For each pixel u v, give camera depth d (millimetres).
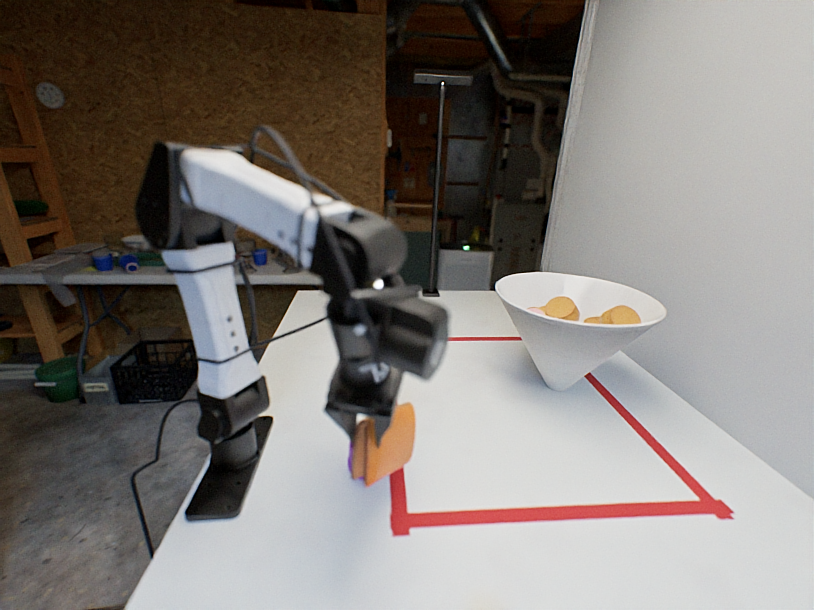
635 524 517
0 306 2447
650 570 461
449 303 1267
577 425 704
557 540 491
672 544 493
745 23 670
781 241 608
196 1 1994
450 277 2793
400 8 2687
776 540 506
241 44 2075
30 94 2050
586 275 1141
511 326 1109
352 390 427
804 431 579
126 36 2019
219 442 542
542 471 597
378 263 335
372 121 2267
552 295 870
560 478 586
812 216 567
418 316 334
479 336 1040
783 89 608
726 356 699
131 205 2307
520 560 465
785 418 604
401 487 559
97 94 2096
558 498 551
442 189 4815
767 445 630
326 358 902
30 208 2155
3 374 2285
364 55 2146
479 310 1217
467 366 888
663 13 852
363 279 331
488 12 2752
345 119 2250
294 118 2223
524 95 3683
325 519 508
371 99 2226
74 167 2209
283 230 368
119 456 1750
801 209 581
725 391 701
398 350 343
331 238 311
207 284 465
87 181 2241
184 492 1576
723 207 705
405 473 584
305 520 505
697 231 759
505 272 4271
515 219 4063
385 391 424
